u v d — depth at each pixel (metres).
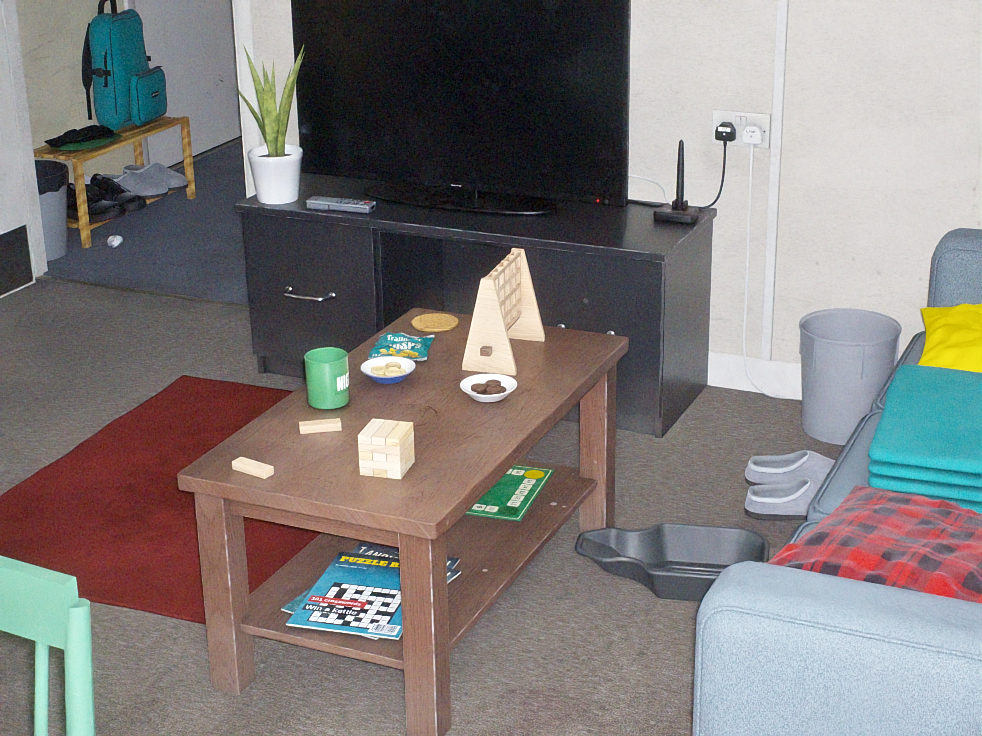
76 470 3.960
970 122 3.900
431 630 2.828
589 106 4.053
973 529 2.467
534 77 4.086
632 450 4.028
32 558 3.558
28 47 5.565
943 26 3.849
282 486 2.864
